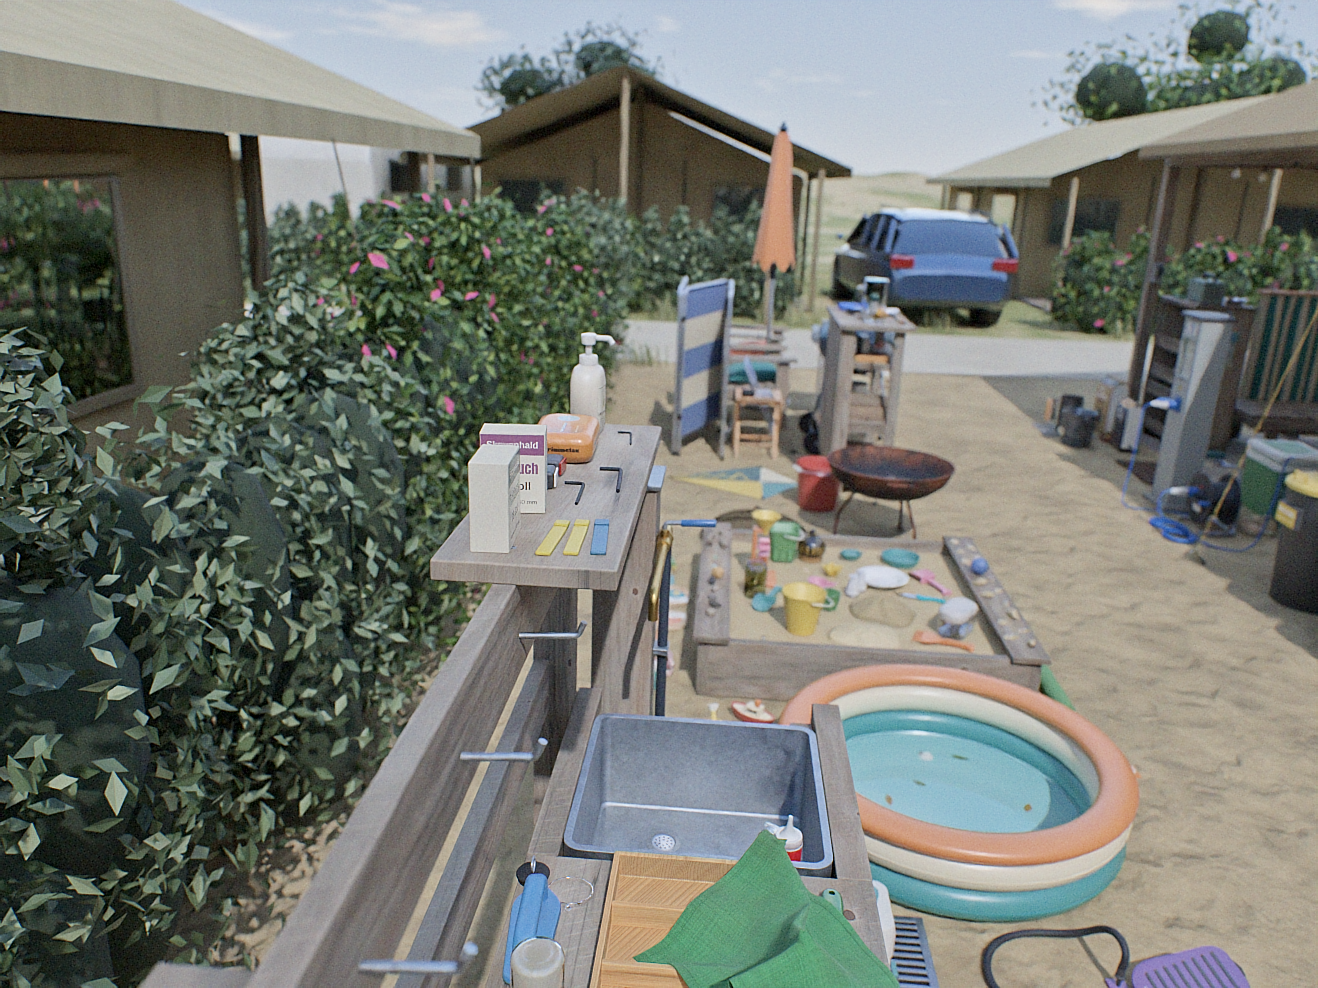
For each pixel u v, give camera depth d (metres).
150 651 2.039
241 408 2.670
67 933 1.545
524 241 4.353
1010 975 2.351
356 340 3.290
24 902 1.600
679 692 3.590
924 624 3.822
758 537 4.607
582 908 1.305
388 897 0.701
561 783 1.572
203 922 2.422
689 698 3.552
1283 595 4.535
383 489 2.831
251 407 2.517
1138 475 6.556
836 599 3.886
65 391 1.639
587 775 1.594
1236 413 7.209
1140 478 6.488
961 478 6.393
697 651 3.907
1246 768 3.243
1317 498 4.329
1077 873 2.484
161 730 2.117
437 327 3.878
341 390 2.907
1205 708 3.612
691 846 1.713
